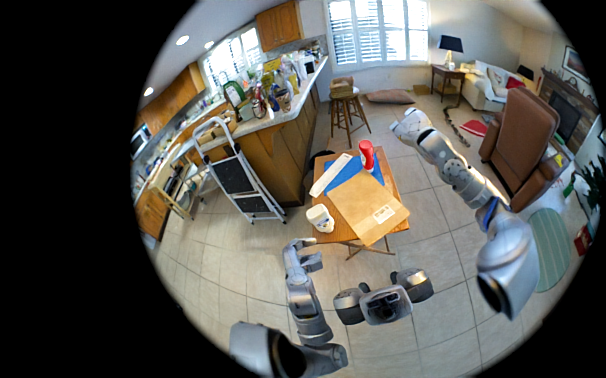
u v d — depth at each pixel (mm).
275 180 1115
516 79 1865
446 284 828
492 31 1828
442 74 2253
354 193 682
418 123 321
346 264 1035
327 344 144
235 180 908
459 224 1146
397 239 1145
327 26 1860
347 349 526
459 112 2352
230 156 859
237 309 609
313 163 1722
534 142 682
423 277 391
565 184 1027
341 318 317
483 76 1834
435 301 752
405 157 1730
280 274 952
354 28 1965
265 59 2008
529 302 410
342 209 633
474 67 2242
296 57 1062
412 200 1369
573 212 706
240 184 930
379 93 2601
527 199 847
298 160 1502
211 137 716
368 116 2373
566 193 881
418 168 1609
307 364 62
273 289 846
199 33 567
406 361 412
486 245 123
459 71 2148
